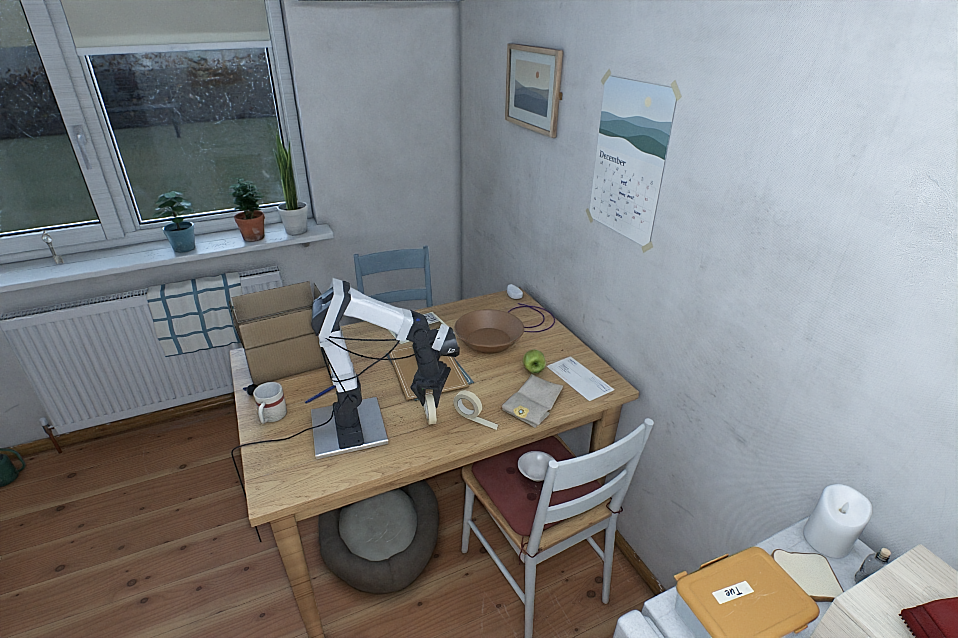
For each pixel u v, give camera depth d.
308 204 2.572
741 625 0.887
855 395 1.081
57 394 2.308
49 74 1.920
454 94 2.510
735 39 1.156
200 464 2.417
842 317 1.073
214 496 2.261
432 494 2.096
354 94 2.325
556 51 1.728
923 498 0.998
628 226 1.617
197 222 2.402
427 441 1.520
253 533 2.105
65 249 2.228
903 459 1.018
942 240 0.884
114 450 2.486
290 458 1.461
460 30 2.370
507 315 2.015
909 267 0.940
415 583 1.928
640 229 1.570
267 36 2.155
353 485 1.381
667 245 1.486
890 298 0.980
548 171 1.963
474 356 1.882
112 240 2.288
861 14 0.920
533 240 2.178
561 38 1.719
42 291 2.177
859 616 0.807
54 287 2.189
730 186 1.253
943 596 0.832
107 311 2.228
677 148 1.377
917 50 0.857
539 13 1.799
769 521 1.358
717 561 1.004
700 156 1.314
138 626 1.781
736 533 1.476
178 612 1.825
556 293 2.100
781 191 1.137
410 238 2.777
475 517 2.178
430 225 2.790
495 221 2.465
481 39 2.211
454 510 2.208
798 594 0.933
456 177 2.721
